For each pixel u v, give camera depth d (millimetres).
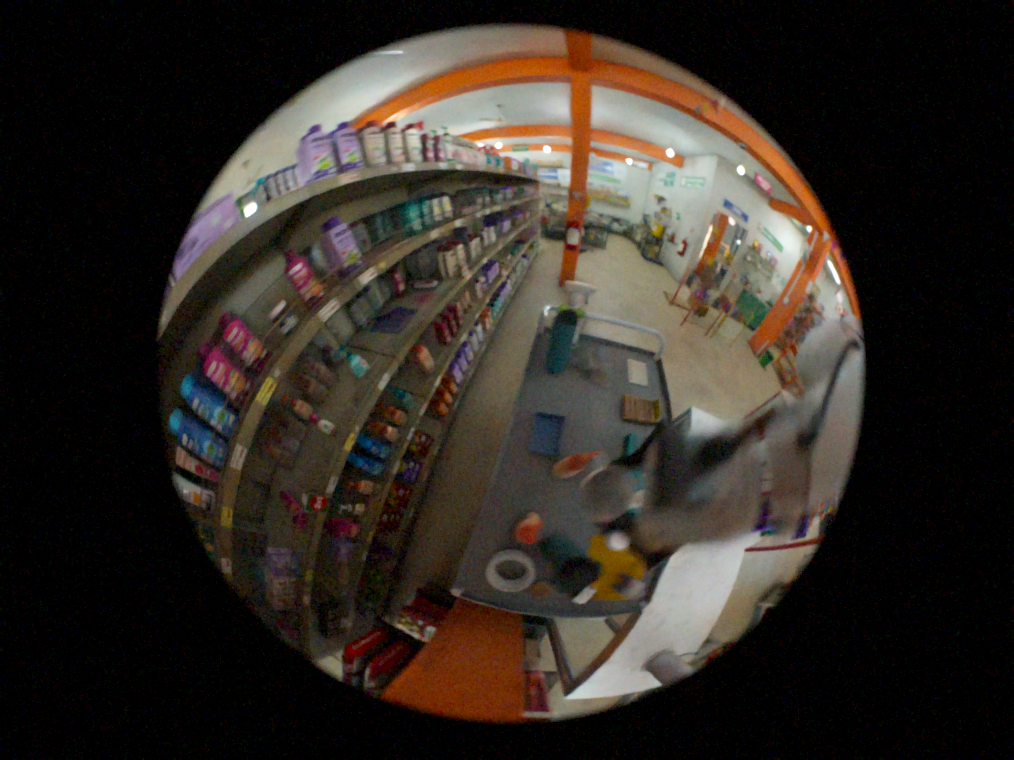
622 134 1457
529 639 349
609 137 1677
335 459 430
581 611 193
